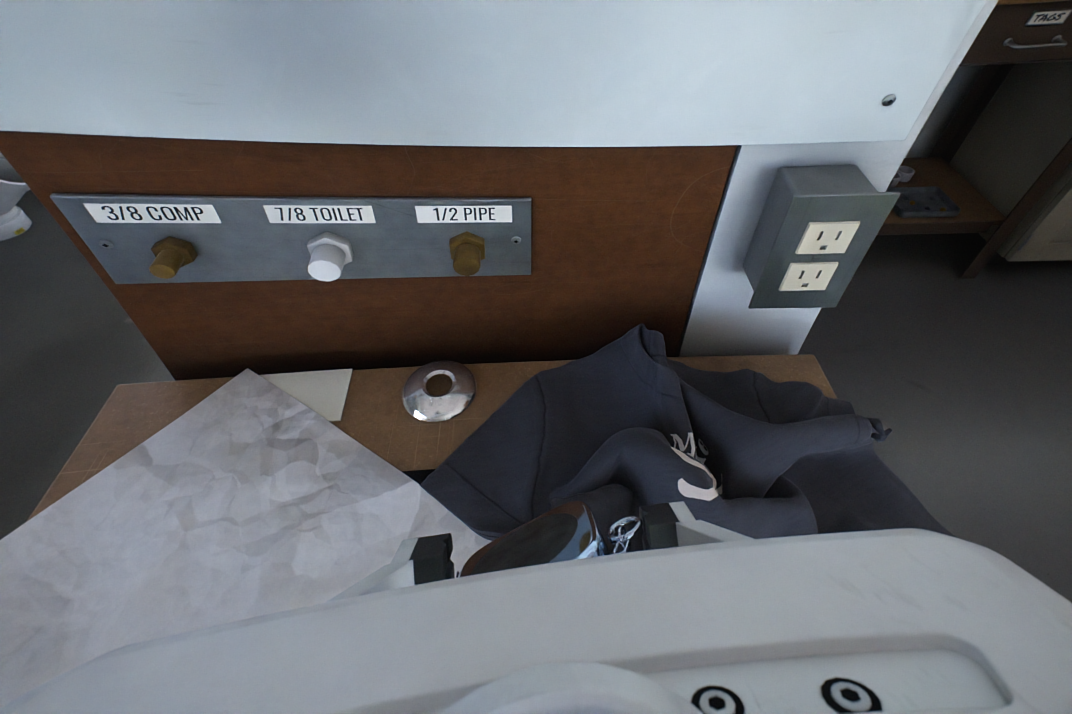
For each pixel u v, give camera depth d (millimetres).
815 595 125
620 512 417
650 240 482
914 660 111
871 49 365
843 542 145
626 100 371
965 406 1644
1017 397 1678
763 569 135
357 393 512
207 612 395
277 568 412
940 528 460
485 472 458
